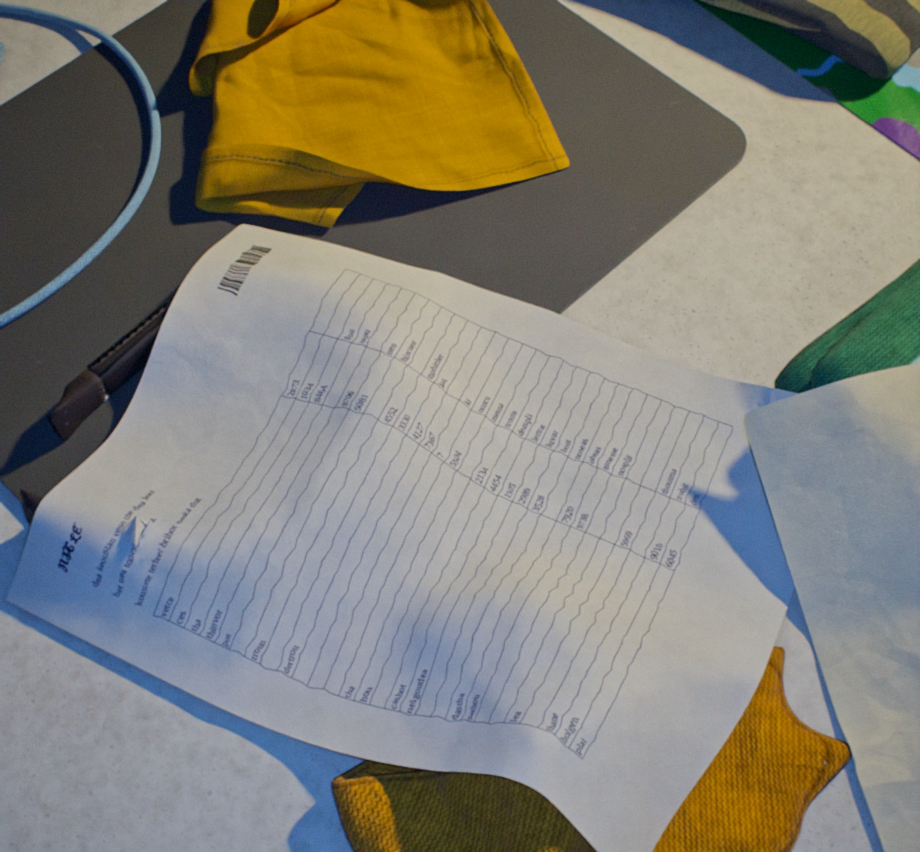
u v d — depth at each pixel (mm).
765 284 596
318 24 655
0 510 537
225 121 615
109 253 596
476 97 642
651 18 677
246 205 602
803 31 659
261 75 635
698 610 514
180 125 633
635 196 615
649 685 478
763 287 596
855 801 484
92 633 506
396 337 550
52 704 498
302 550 505
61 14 674
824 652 509
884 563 510
